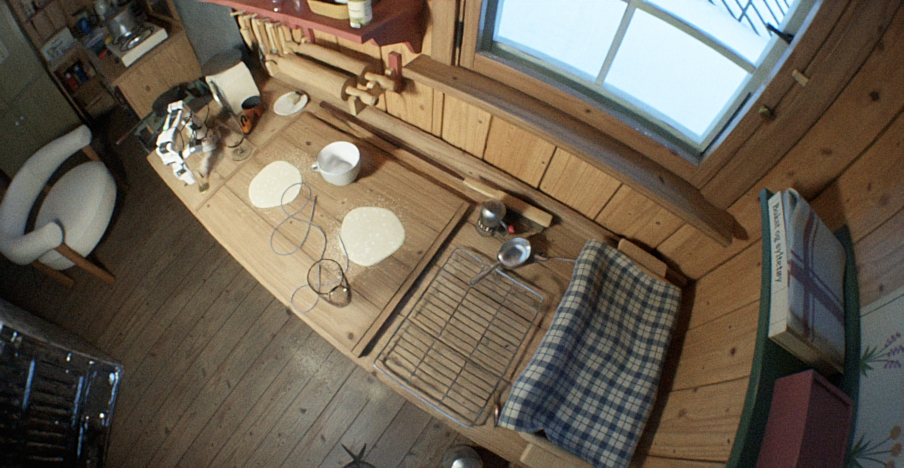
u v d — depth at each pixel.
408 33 0.686
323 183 0.936
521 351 0.742
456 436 1.296
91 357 1.005
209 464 1.097
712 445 0.382
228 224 0.849
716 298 0.633
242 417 1.250
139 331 1.379
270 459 1.165
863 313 0.206
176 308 1.483
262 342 1.452
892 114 0.195
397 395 1.381
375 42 0.613
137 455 1.021
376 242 0.845
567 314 0.674
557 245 0.894
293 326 1.510
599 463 0.518
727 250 0.639
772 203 0.347
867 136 0.256
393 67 0.839
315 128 1.050
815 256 0.272
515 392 0.597
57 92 1.676
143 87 1.391
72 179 1.325
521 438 0.637
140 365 1.283
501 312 0.770
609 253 0.761
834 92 0.268
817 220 0.282
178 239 1.699
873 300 0.195
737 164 0.485
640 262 0.750
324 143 1.016
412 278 0.804
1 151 1.273
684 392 0.558
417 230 0.872
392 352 0.729
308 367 1.414
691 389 0.541
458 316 0.782
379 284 0.791
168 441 1.109
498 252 0.831
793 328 0.229
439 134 0.985
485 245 0.884
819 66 0.269
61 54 1.537
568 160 0.773
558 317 0.682
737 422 0.360
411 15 0.656
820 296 0.243
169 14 1.427
